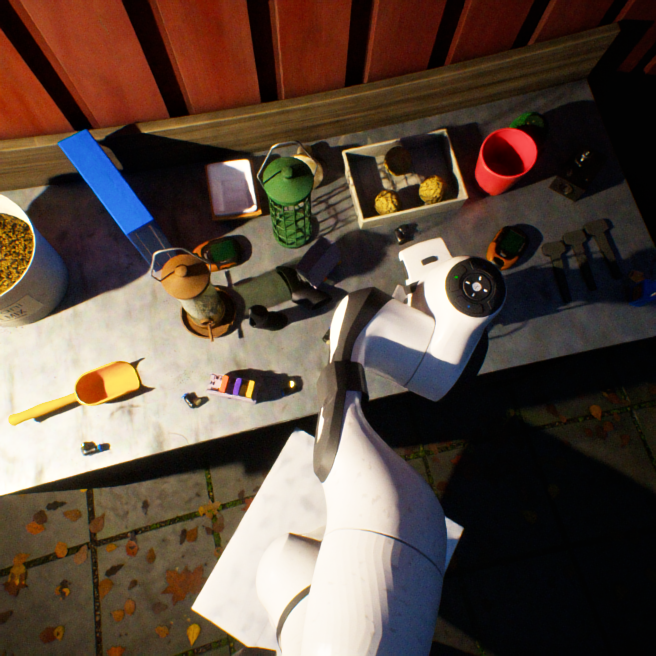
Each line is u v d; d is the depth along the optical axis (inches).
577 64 46.60
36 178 43.67
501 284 24.00
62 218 44.10
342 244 44.27
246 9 34.63
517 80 46.25
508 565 69.07
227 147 44.75
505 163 45.94
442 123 47.52
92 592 67.20
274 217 42.92
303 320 42.42
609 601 68.63
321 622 17.16
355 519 18.85
